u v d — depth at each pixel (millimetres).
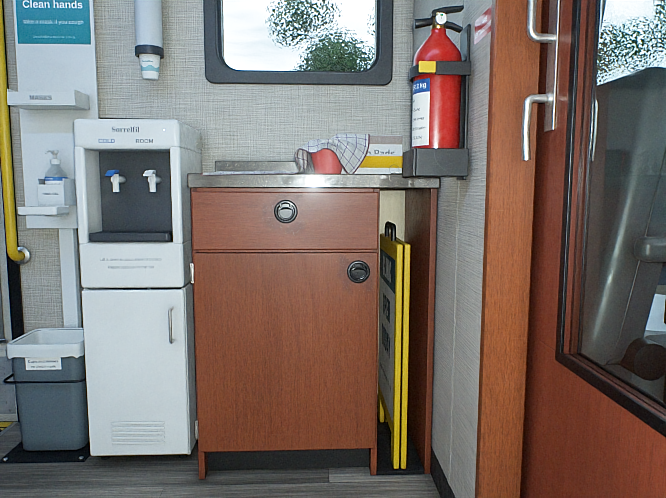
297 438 1533
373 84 1854
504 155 1029
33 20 1730
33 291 1884
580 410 888
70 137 1778
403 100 1873
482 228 1112
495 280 1056
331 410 1529
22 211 1619
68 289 1841
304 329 1498
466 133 1210
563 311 946
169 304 1583
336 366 1515
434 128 1183
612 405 793
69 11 1733
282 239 1466
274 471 1602
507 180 1035
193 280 1469
